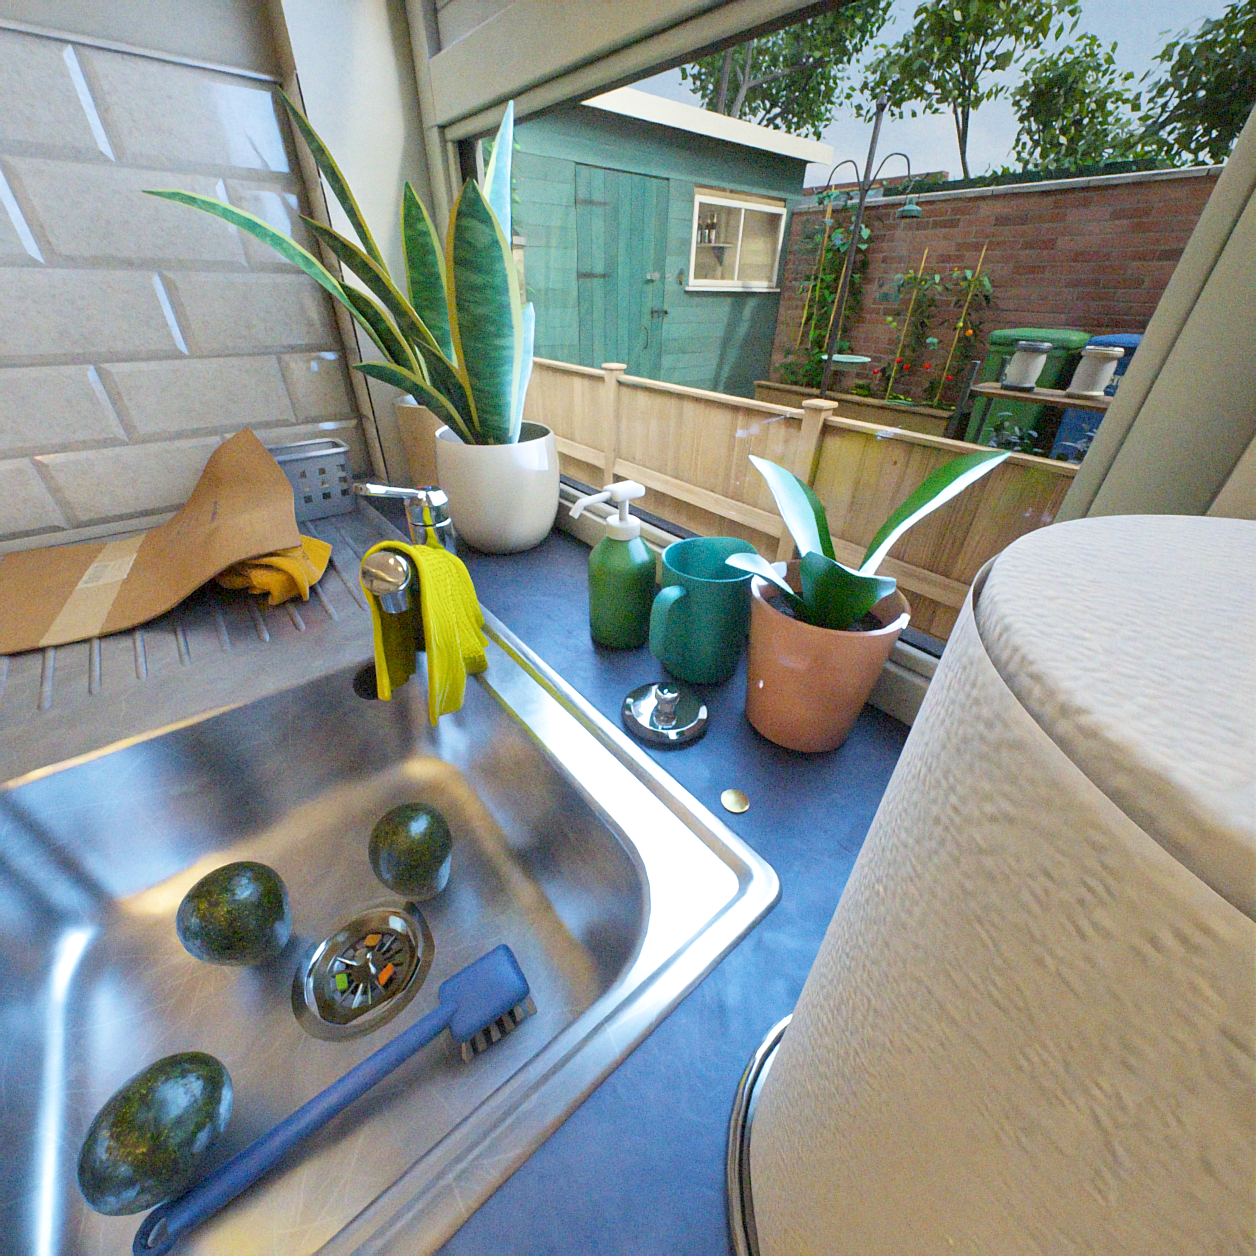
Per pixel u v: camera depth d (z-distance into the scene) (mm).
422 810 466
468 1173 224
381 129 729
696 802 388
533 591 657
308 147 654
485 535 704
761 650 407
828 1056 140
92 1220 320
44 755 423
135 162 649
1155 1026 59
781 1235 178
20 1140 338
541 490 694
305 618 601
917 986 99
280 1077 381
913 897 101
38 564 688
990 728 81
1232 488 169
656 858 357
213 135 678
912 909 102
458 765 609
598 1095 250
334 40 665
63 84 592
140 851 473
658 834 372
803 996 181
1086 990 66
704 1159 232
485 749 562
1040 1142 76
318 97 677
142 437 757
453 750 612
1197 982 55
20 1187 322
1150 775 59
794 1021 186
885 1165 114
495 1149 231
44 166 608
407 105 735
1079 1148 71
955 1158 93
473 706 551
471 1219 216
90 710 468
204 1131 304
